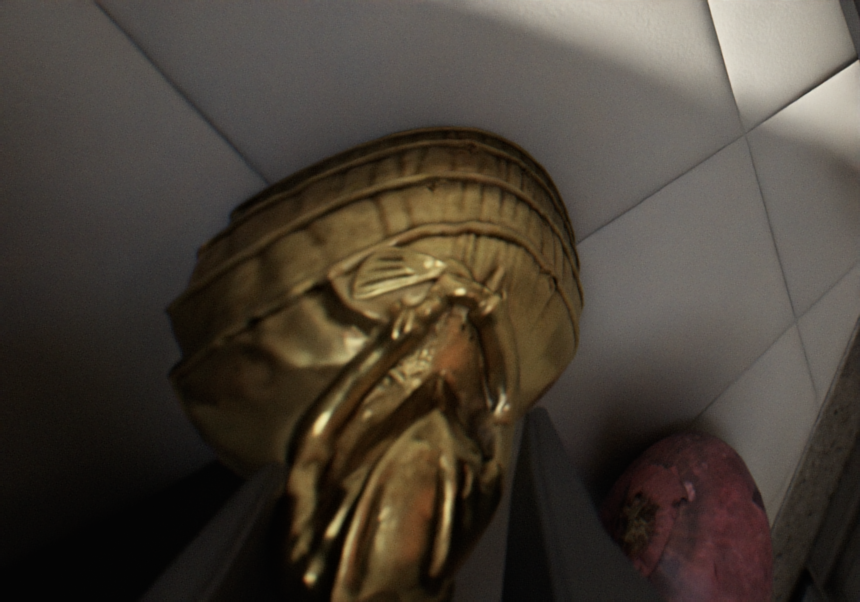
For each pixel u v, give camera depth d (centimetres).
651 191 15.1
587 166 13.4
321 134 9.6
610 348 15.8
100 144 7.8
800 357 23.5
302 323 6.5
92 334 8.3
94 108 7.7
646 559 12.9
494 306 7.5
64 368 8.2
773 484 25.3
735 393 20.9
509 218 9.2
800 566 162.9
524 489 6.1
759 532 15.0
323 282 6.8
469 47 10.8
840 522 160.0
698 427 19.9
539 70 11.9
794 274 21.3
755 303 20.0
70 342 8.2
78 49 7.4
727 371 20.1
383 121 10.1
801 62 17.8
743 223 18.2
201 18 8.1
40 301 7.9
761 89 16.9
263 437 6.1
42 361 8.1
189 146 8.5
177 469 9.6
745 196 17.9
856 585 153.2
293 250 7.2
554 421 15.1
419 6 10.0
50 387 8.2
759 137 17.5
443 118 10.8
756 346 20.9
